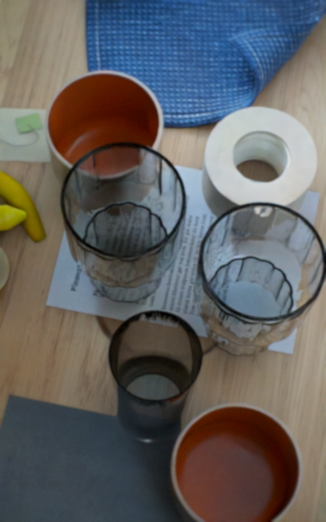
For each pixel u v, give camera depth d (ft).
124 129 2.547
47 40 2.637
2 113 2.568
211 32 2.643
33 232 2.459
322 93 2.596
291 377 2.369
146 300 2.421
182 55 2.622
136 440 2.319
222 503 2.274
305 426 2.334
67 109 2.407
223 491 2.282
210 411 2.076
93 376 2.366
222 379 2.367
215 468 2.297
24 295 2.425
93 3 2.632
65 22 2.654
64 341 2.391
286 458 2.213
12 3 2.670
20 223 2.481
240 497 2.278
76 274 2.439
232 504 2.273
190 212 2.491
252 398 2.353
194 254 2.457
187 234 2.473
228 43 2.634
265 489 2.284
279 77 2.609
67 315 2.411
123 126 2.545
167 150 2.544
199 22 2.651
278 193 2.331
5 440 2.317
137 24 2.643
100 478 2.292
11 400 2.345
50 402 2.347
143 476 2.294
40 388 2.357
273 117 2.390
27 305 2.418
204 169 2.393
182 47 2.629
